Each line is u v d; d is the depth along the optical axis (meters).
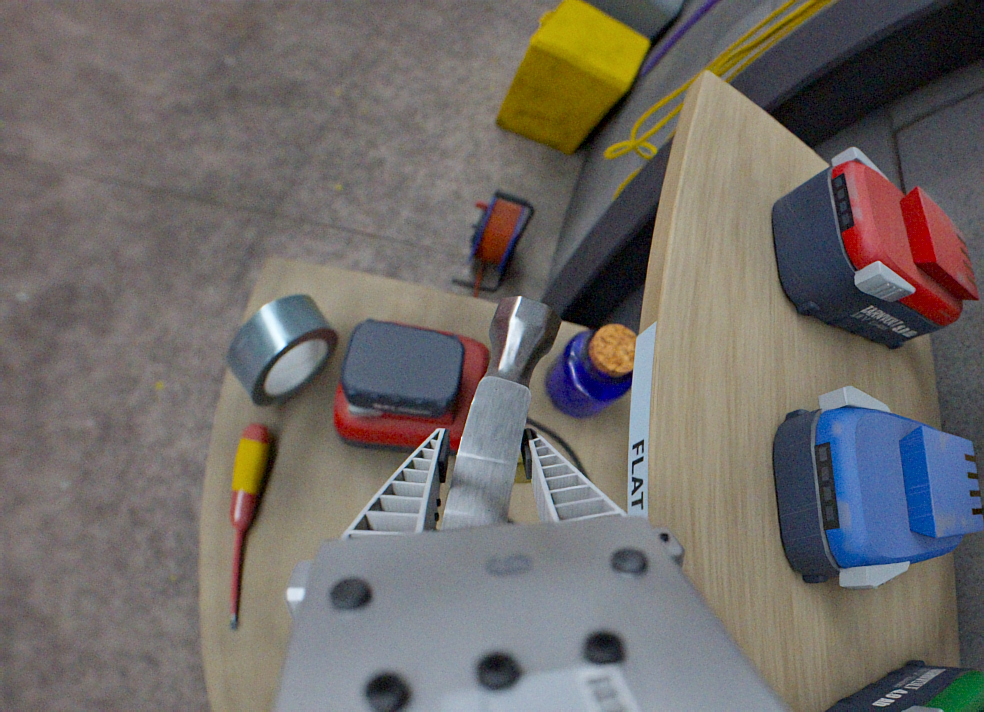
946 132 0.338
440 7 0.536
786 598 0.186
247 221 0.341
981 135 0.317
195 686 0.302
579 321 0.759
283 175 0.381
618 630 0.053
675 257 0.151
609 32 0.836
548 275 1.198
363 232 0.653
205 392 0.351
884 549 0.179
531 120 0.961
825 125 0.410
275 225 0.415
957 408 0.334
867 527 0.171
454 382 0.304
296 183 0.424
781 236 0.192
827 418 0.172
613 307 0.738
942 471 0.202
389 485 0.081
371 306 0.289
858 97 0.370
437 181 0.808
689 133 0.155
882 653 0.241
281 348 0.169
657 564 0.069
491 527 0.060
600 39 0.817
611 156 0.595
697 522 0.154
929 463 0.192
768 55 0.334
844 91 0.360
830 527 0.167
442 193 0.834
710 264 0.165
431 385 0.286
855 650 0.221
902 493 0.196
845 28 0.266
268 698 0.184
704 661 0.054
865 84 0.351
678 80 0.789
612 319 0.752
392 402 0.262
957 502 0.213
